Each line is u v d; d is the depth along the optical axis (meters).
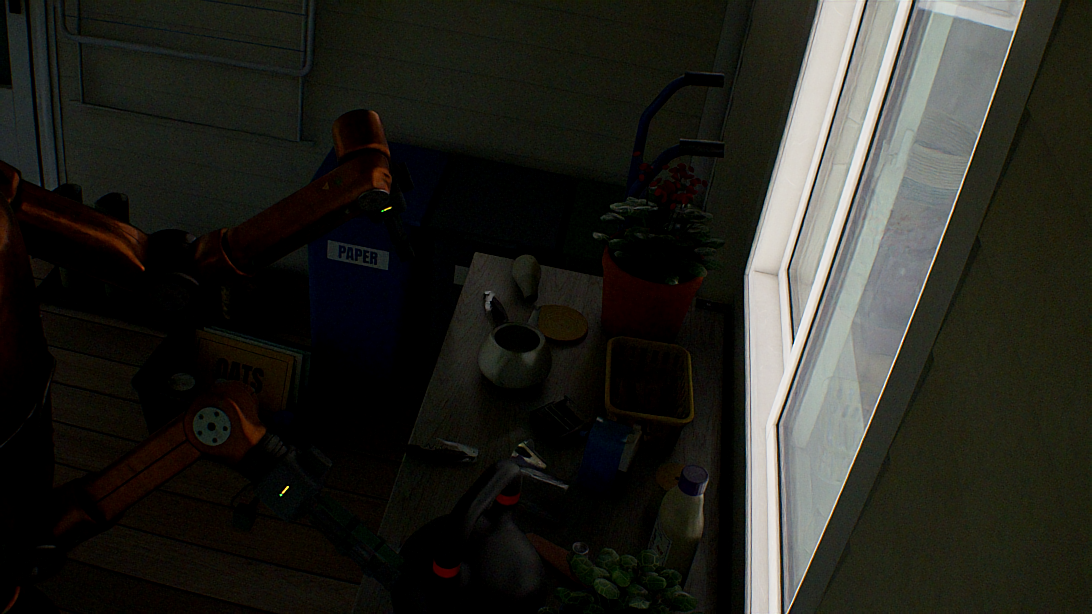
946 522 0.811
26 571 1.339
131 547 2.625
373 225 2.946
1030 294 0.729
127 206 3.224
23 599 1.566
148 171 3.487
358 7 3.084
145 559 2.603
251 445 1.297
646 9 2.978
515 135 3.246
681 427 1.859
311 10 3.030
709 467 1.886
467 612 1.390
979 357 0.812
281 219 1.587
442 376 1.982
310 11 3.033
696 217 1.997
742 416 1.844
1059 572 0.604
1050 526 0.631
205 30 3.187
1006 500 0.703
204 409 1.285
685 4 2.955
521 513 1.742
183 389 2.951
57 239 1.510
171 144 3.419
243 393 1.341
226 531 2.720
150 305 1.629
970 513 0.757
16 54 3.296
